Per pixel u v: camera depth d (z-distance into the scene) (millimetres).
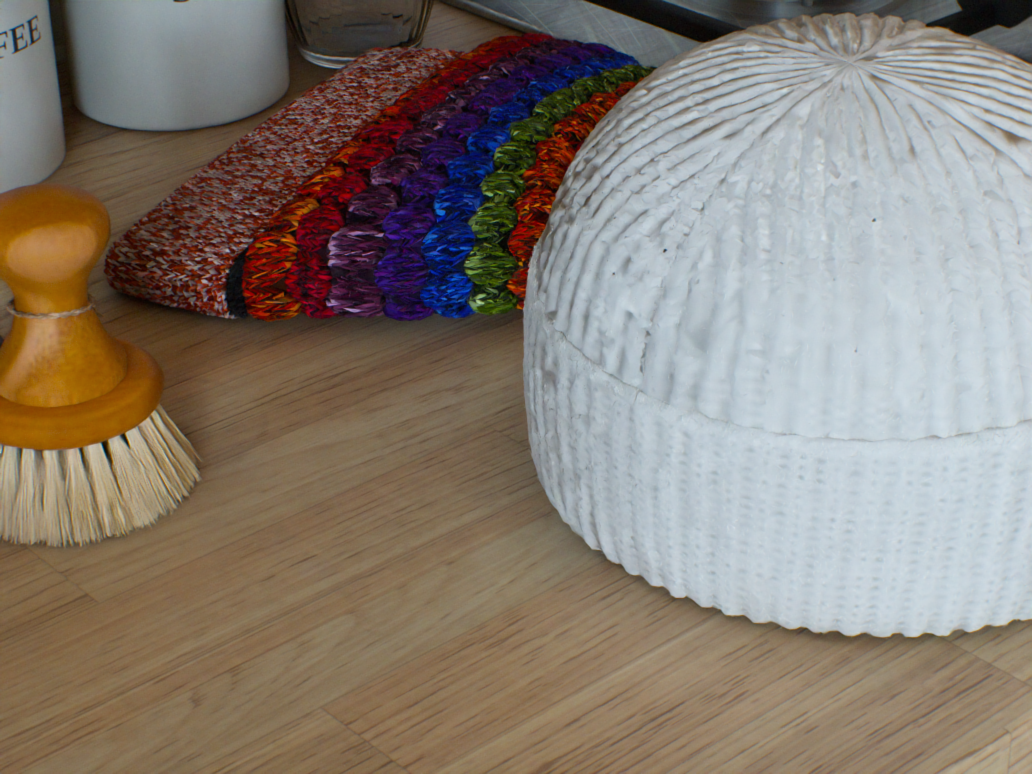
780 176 631
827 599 647
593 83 898
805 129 638
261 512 723
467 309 827
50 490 705
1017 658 648
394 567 695
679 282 638
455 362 805
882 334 617
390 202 822
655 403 648
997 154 631
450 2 1115
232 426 770
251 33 984
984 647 653
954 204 622
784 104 645
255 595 683
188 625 670
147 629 669
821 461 628
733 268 630
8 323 838
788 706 631
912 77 649
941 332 617
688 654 653
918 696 634
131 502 712
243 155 910
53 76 943
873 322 617
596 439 669
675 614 670
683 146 651
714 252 634
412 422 770
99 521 712
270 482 738
